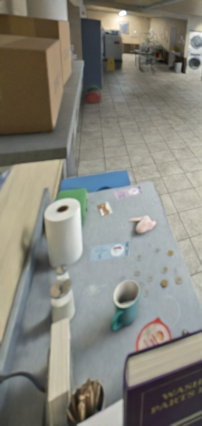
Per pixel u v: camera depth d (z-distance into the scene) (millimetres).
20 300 674
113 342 664
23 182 805
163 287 821
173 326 716
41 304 733
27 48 290
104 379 593
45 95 313
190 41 10261
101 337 672
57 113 384
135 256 922
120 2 8268
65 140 311
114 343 662
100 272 848
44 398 553
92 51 6186
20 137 306
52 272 830
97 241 967
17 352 623
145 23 15961
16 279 707
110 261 891
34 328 675
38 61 298
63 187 1523
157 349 292
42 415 529
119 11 13227
